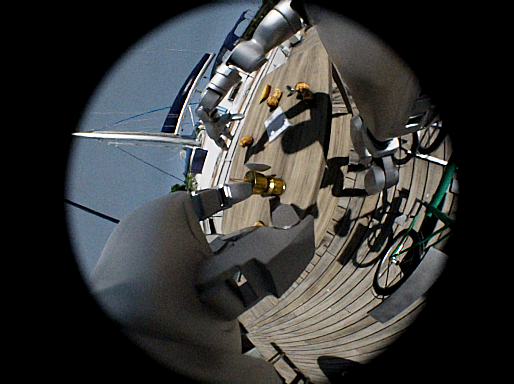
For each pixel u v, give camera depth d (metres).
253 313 1.788
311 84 0.224
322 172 0.264
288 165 0.334
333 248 0.828
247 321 2.044
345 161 0.624
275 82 0.393
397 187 0.355
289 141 0.331
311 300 0.820
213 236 1.845
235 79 0.132
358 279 0.497
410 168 0.234
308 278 0.967
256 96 0.557
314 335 0.496
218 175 2.207
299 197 0.297
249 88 1.518
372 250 0.484
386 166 0.158
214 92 0.149
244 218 0.535
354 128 0.258
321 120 0.228
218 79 0.120
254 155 0.499
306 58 0.196
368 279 0.413
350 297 0.473
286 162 0.341
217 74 0.112
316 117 0.240
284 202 0.340
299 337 0.632
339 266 0.717
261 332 1.386
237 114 0.238
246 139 0.485
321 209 0.794
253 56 0.083
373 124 0.091
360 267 0.530
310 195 0.269
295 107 0.301
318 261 0.963
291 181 0.323
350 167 0.753
